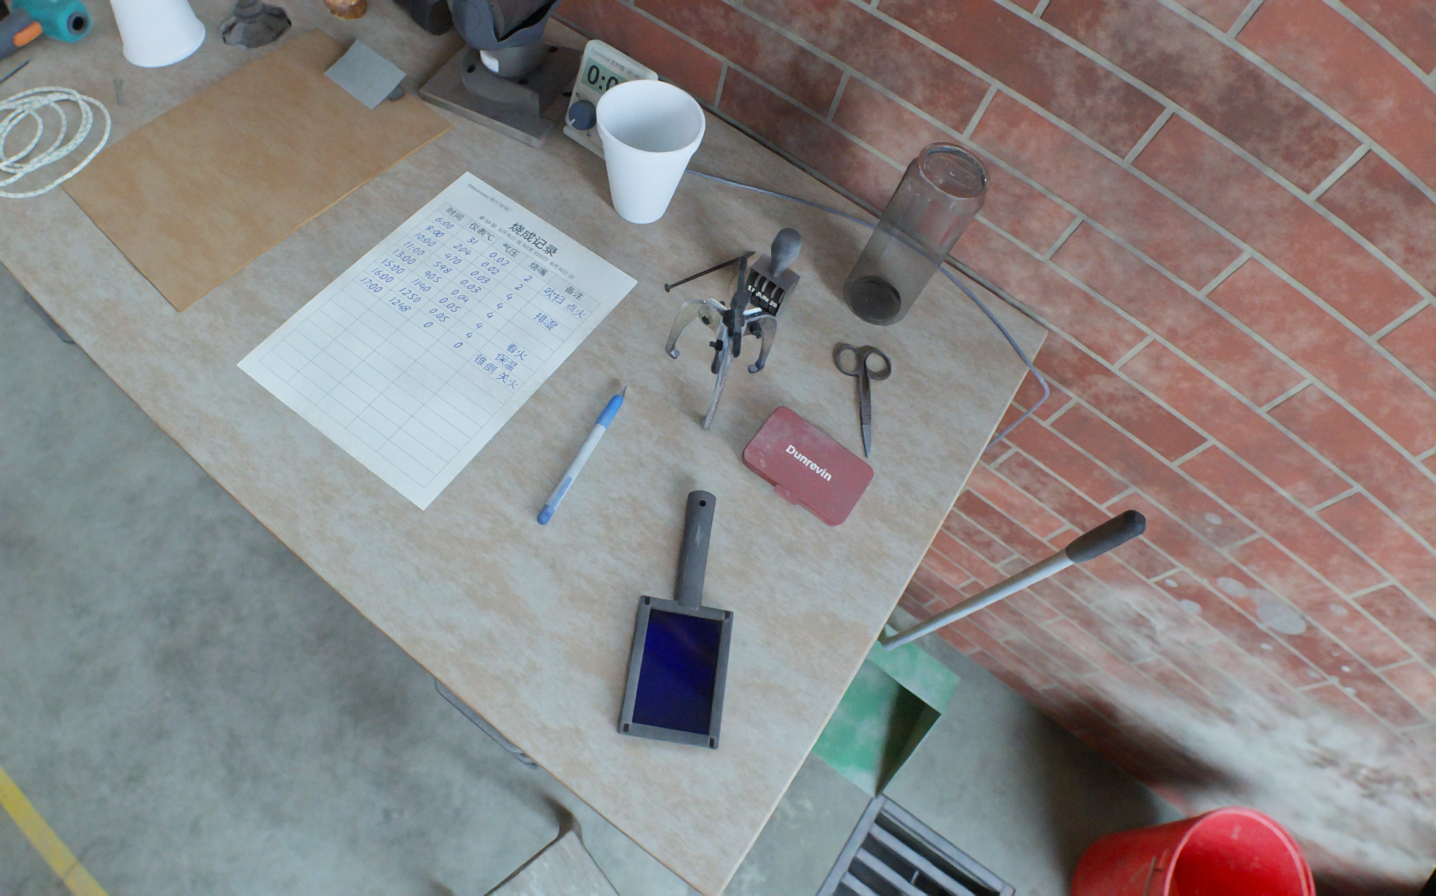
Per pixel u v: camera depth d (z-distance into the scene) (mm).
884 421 652
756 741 517
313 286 627
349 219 664
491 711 500
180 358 579
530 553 553
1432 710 733
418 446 577
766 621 557
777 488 591
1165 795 1270
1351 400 584
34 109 672
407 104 733
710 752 510
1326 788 957
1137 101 538
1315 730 895
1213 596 855
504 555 549
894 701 1297
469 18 639
